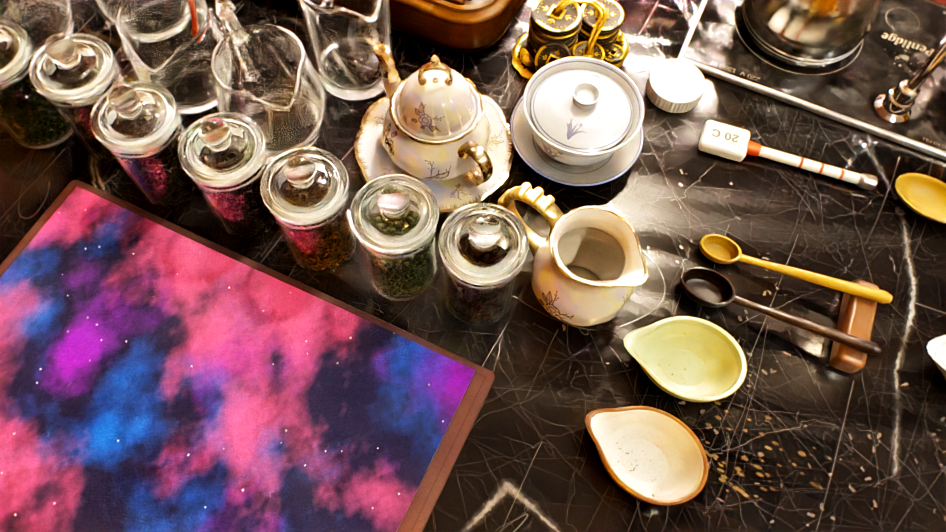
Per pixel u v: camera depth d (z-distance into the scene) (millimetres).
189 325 640
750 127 756
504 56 788
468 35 755
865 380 642
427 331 651
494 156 715
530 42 772
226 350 631
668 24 813
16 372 617
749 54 785
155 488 580
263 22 799
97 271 660
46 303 645
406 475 590
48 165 714
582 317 605
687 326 634
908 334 662
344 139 736
